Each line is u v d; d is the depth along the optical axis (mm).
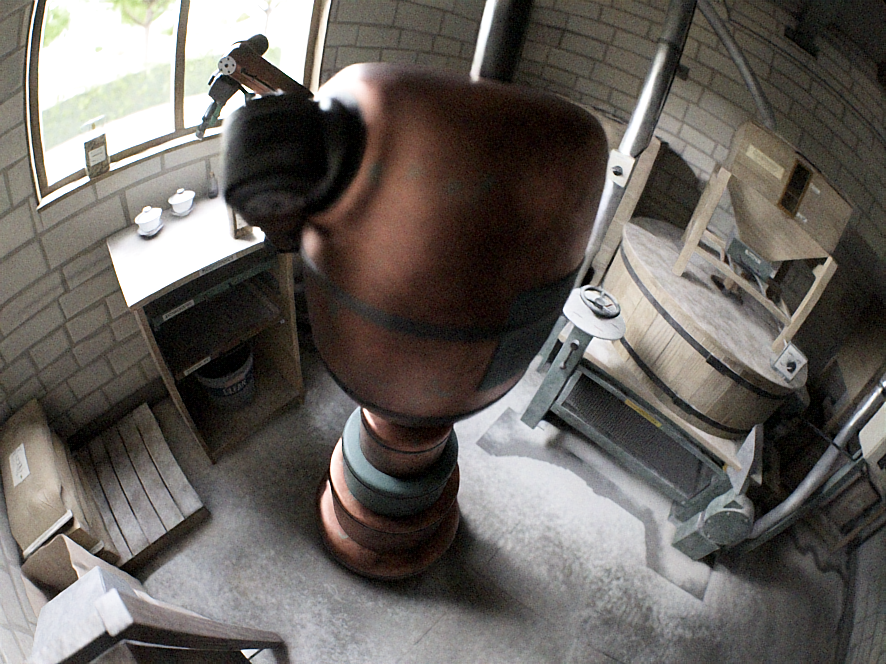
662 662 941
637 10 1382
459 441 1680
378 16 1182
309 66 1196
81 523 662
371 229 342
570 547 1371
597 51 1735
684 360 1170
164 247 885
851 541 1220
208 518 1161
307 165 286
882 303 905
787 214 870
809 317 1530
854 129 740
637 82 1698
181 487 1116
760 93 874
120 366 1173
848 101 670
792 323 989
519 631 1085
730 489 1224
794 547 1324
